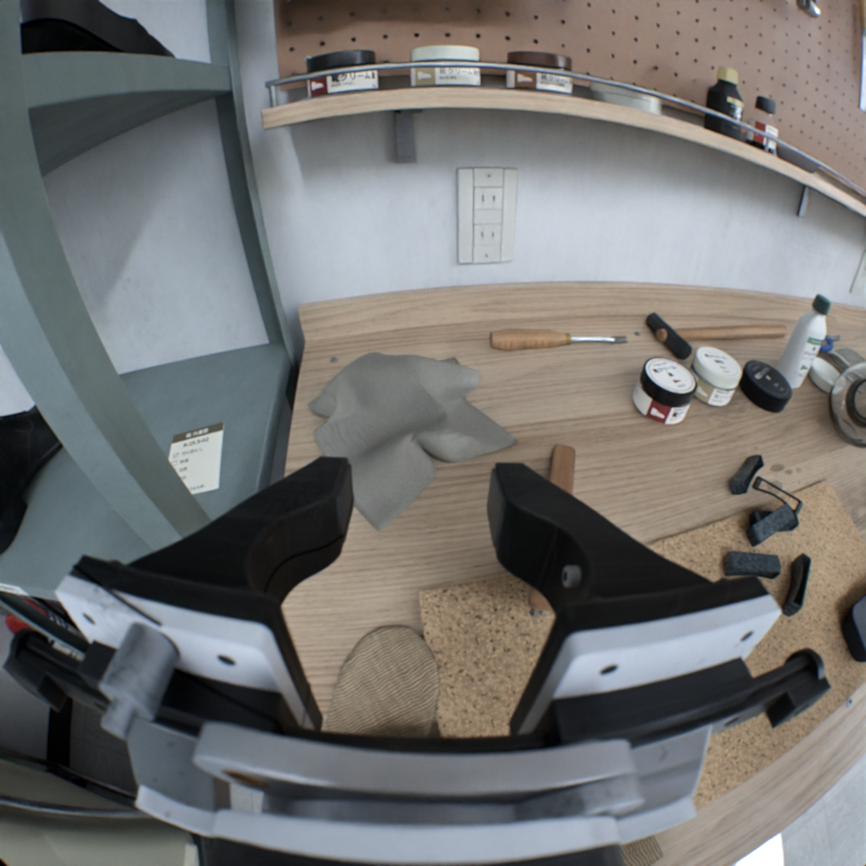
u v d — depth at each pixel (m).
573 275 0.522
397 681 0.225
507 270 0.508
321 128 0.348
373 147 0.374
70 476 0.347
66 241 0.344
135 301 0.437
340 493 0.104
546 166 0.410
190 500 0.212
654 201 0.446
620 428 0.381
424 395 0.365
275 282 0.447
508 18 0.260
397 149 0.373
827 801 0.388
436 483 0.342
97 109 0.120
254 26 0.241
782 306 0.550
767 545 0.269
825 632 0.199
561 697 0.053
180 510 0.199
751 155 0.289
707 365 0.383
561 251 0.495
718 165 0.401
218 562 0.071
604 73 0.305
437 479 0.345
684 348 0.447
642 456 0.354
